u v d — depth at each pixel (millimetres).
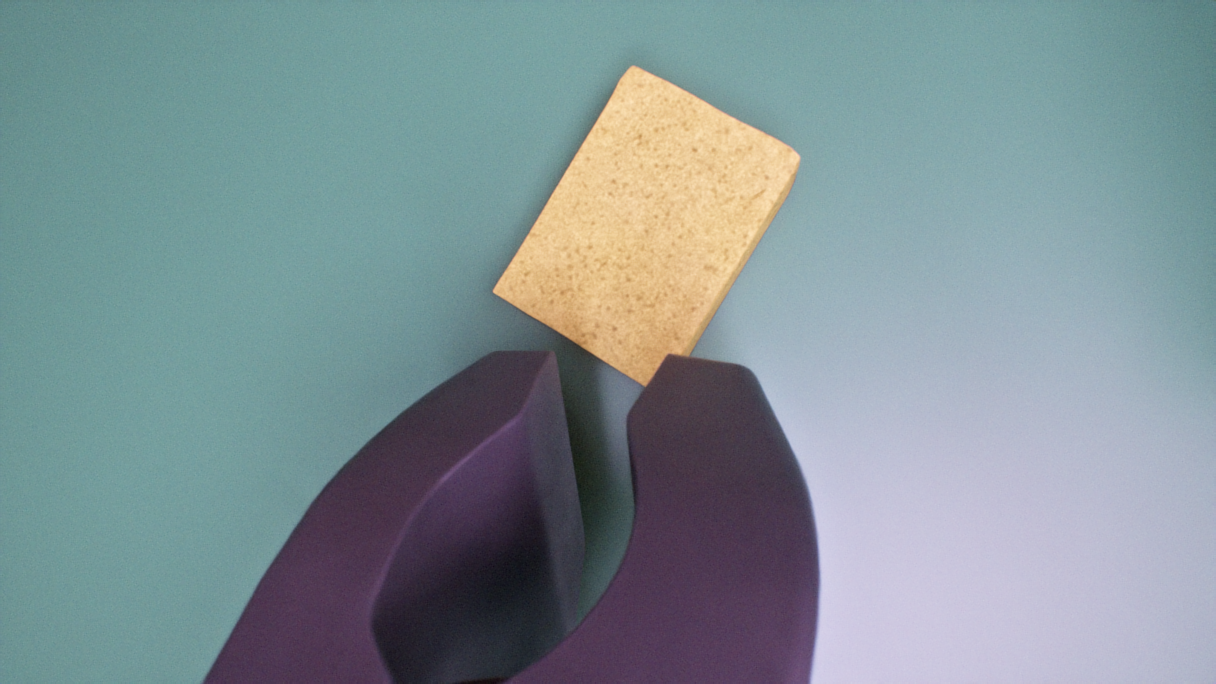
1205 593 222
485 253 264
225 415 272
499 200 265
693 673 88
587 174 236
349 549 107
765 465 117
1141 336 231
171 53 290
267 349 272
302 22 283
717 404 133
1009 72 245
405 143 272
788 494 111
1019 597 229
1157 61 238
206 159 283
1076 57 242
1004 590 230
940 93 247
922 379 239
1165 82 237
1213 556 223
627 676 89
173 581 269
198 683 263
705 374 142
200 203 282
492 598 140
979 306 239
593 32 266
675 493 112
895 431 239
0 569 279
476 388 142
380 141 274
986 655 229
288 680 93
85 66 295
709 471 116
